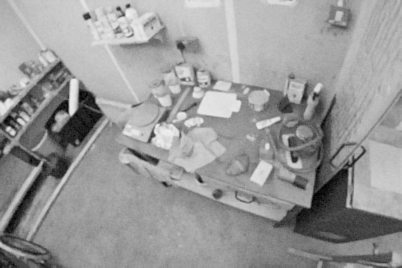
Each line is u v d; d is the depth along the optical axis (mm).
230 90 1232
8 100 1565
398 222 539
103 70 1847
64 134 2159
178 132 1083
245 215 1574
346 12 583
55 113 2370
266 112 1071
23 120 1774
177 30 1099
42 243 1654
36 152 2028
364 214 610
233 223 1552
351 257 768
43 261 1363
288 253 1304
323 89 990
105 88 2175
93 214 1811
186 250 1477
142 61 1484
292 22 775
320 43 788
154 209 1754
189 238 1538
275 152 865
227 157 949
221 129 1059
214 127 1076
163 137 1055
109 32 1112
